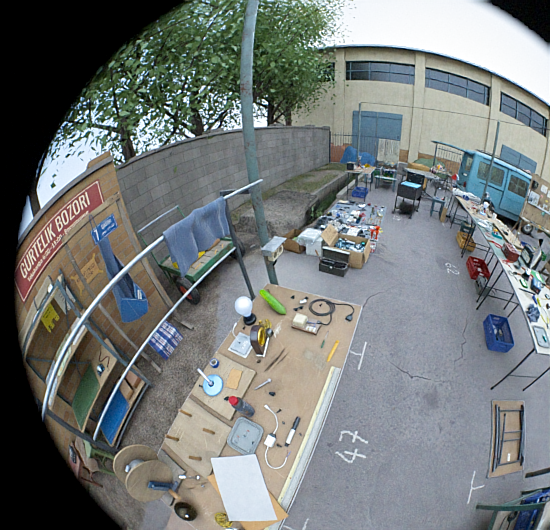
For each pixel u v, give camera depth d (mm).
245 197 4179
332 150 9743
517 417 1049
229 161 3281
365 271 2589
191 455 472
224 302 2128
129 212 1636
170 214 2415
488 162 3679
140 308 1198
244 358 876
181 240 457
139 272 1372
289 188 5039
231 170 3440
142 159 1496
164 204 2231
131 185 1506
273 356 897
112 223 924
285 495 437
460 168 4987
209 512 294
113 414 739
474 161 3859
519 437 893
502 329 1806
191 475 406
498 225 2274
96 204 676
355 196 4881
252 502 387
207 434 566
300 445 604
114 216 926
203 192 2962
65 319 467
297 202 3806
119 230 1028
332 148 9687
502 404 1194
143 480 198
